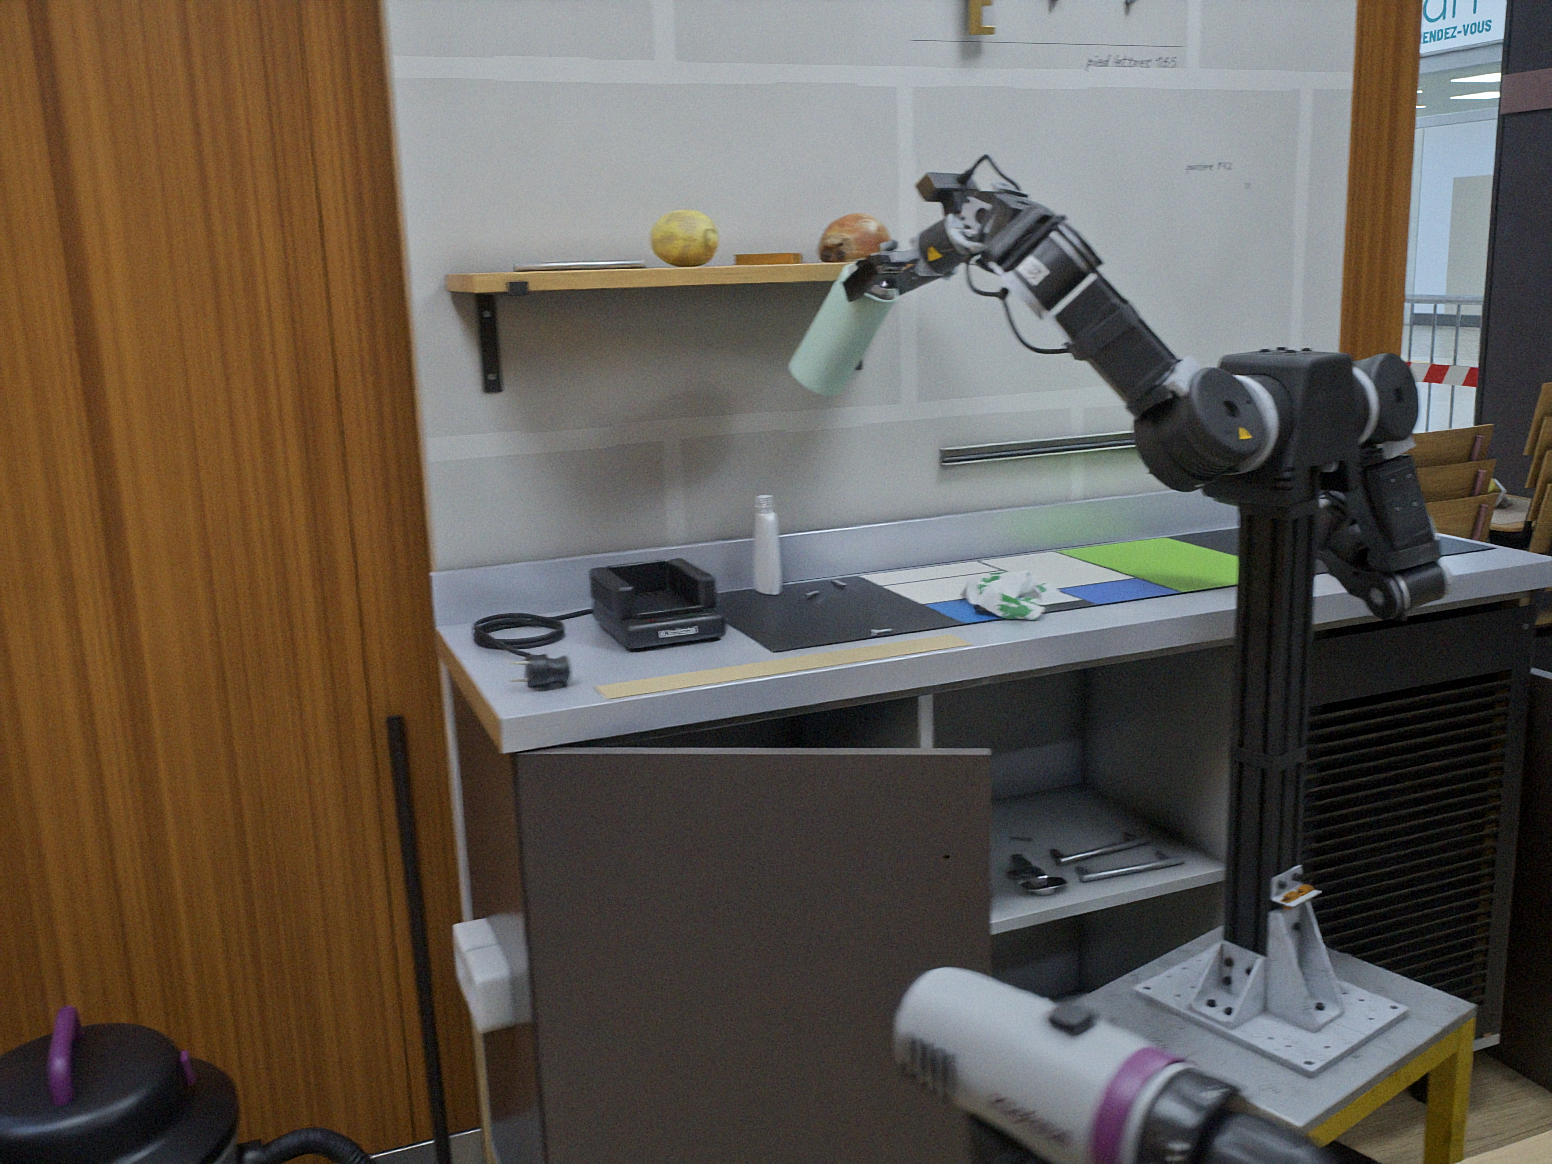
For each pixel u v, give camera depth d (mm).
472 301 1828
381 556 1955
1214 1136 529
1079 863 2013
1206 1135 530
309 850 1996
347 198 1849
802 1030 1543
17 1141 1573
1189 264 2230
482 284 1632
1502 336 3896
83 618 1828
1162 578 1989
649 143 1874
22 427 1759
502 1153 1953
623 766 1495
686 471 1982
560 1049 1579
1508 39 3768
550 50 1804
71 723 1847
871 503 2101
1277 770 1590
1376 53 2419
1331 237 2324
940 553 2142
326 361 1879
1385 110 2450
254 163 1800
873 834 1484
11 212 1711
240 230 1809
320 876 2009
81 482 1796
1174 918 2123
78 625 1827
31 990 1892
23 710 1822
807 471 2052
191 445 1836
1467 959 2243
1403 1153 2159
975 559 2163
